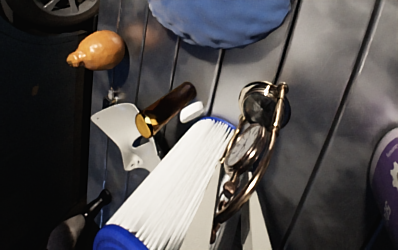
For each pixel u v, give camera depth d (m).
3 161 0.949
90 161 0.370
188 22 0.182
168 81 0.258
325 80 0.173
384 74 0.153
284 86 0.187
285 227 0.193
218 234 0.120
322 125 0.175
